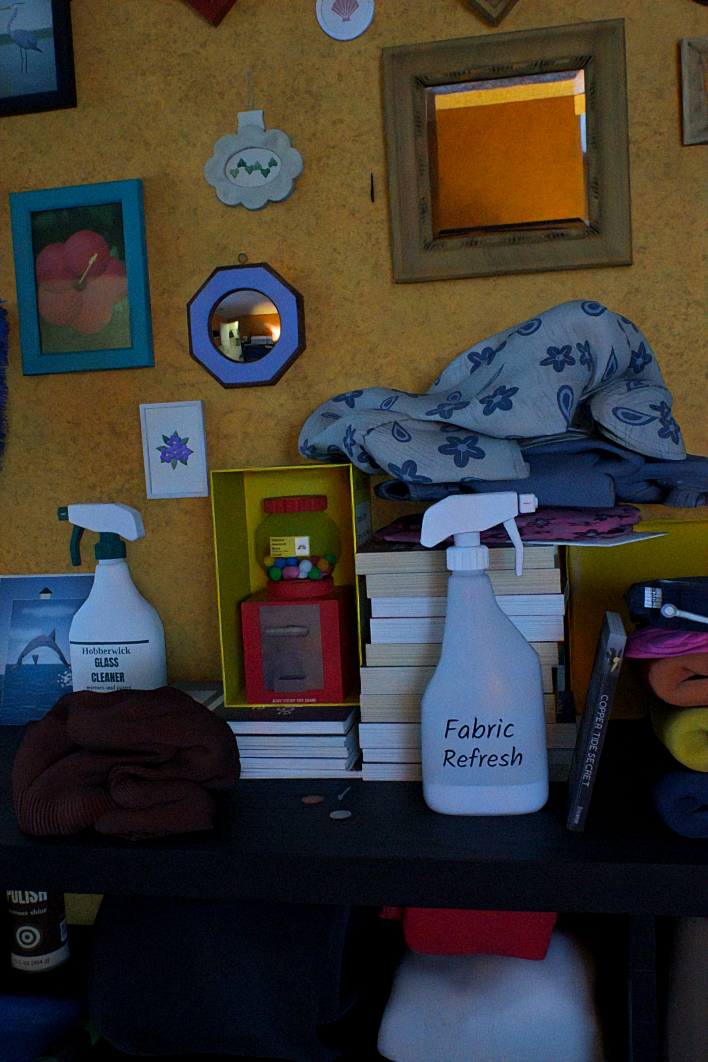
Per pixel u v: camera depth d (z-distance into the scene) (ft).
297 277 3.978
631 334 3.456
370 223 3.904
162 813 2.788
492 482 3.175
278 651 3.392
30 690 4.127
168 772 2.855
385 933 3.775
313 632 3.369
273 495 3.752
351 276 3.937
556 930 3.181
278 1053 3.084
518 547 2.858
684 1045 2.779
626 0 3.651
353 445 3.217
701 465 3.249
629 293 3.745
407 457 3.091
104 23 4.033
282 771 3.253
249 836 2.799
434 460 3.082
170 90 4.007
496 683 2.812
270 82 3.927
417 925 3.076
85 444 4.215
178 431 4.105
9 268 4.208
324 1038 3.355
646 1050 2.595
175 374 4.111
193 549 4.166
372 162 3.881
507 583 3.076
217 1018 3.046
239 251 4.013
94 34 4.045
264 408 4.053
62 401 4.217
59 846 2.797
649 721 3.249
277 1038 2.943
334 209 3.926
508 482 3.155
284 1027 2.910
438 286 3.877
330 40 3.868
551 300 3.801
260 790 3.171
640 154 3.692
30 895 3.849
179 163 4.027
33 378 4.232
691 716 2.616
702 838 2.618
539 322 3.205
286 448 4.051
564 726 3.084
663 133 3.670
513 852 2.598
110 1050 3.346
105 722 2.872
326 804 3.017
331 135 3.901
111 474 4.205
